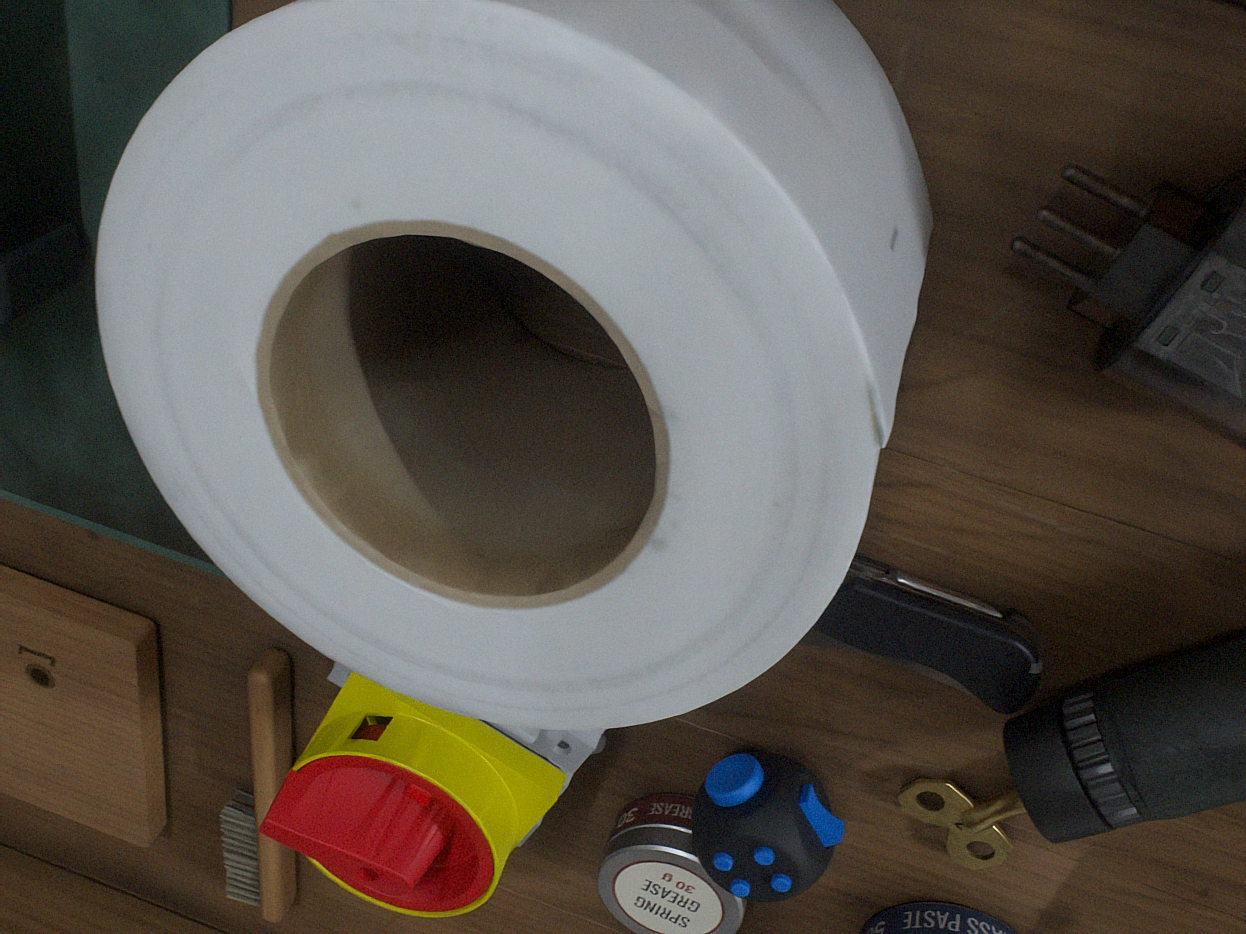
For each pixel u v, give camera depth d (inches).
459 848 13.44
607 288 7.83
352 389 10.30
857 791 15.52
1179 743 11.78
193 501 10.03
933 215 11.18
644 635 9.41
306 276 8.53
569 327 12.96
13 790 20.22
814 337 7.64
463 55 7.27
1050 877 15.38
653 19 7.70
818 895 16.84
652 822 16.08
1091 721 12.45
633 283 7.76
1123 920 15.43
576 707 10.10
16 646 17.95
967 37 10.27
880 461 12.77
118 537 16.79
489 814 12.47
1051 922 15.82
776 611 8.93
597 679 9.83
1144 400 11.58
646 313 7.85
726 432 8.18
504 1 7.14
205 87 7.89
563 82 7.19
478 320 12.36
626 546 9.00
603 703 9.98
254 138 7.97
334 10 7.37
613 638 9.52
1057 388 11.76
